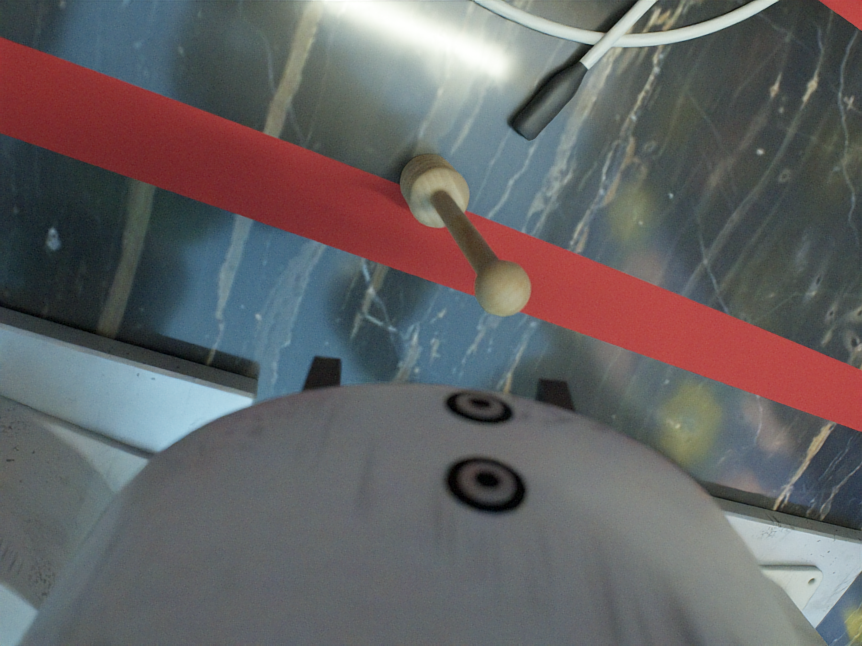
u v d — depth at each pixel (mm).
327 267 245
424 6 215
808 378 308
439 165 218
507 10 215
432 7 215
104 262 230
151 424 243
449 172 212
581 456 58
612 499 53
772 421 315
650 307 276
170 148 219
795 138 256
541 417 63
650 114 242
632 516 52
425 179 212
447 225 187
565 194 250
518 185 245
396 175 236
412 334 262
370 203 238
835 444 331
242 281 242
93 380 232
